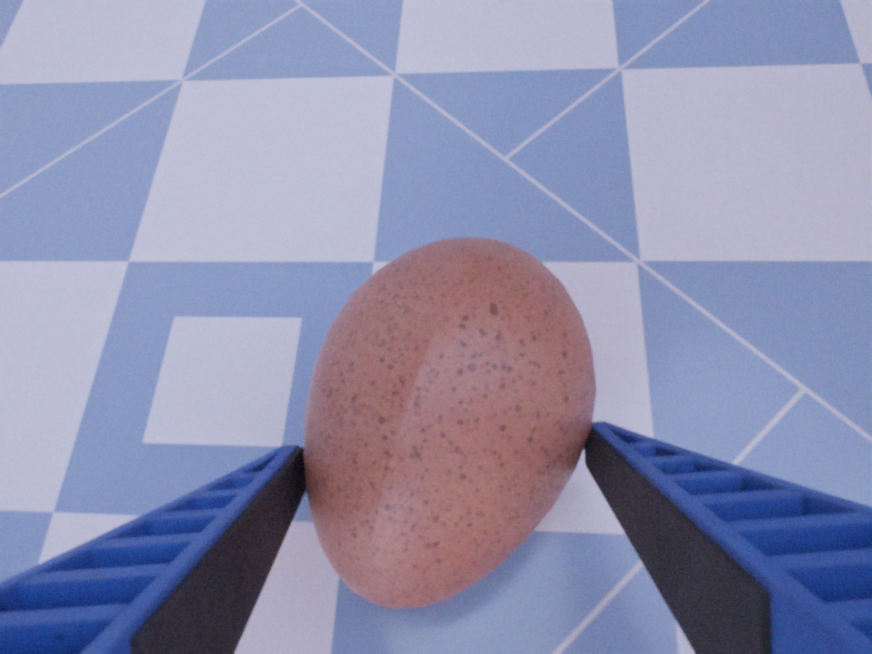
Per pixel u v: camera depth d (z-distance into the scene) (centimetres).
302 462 14.5
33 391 19.0
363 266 20.0
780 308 18.3
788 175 20.3
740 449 16.7
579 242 19.8
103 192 22.1
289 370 18.7
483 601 15.6
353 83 23.5
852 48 22.3
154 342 19.4
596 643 15.0
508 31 24.0
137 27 25.7
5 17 26.6
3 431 18.5
